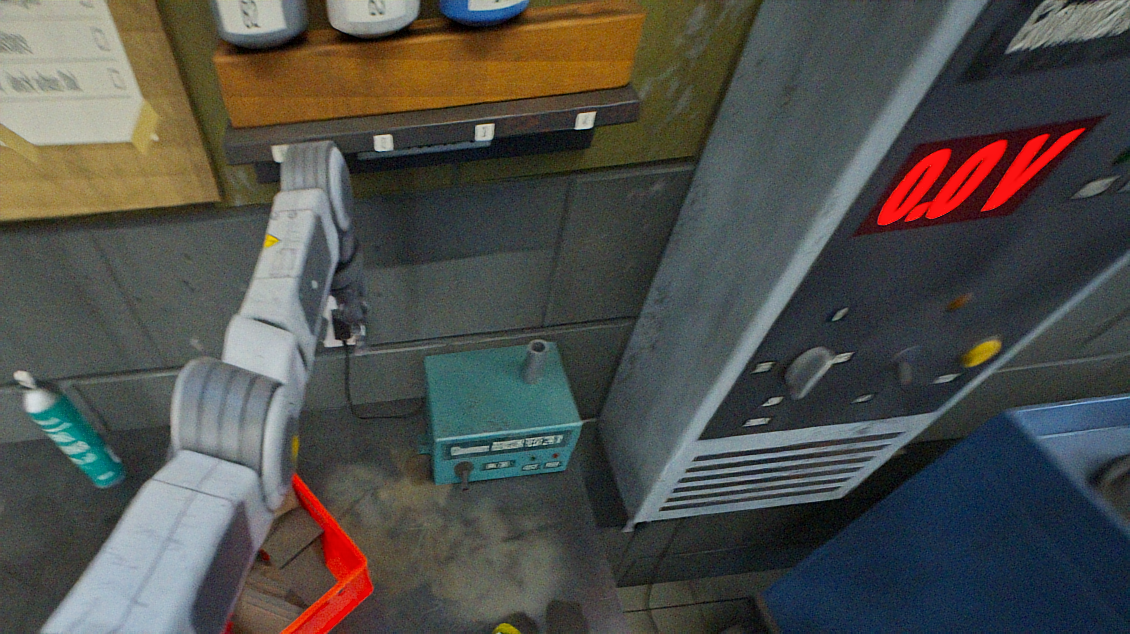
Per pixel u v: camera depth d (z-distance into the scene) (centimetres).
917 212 45.1
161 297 68.4
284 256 38.7
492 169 59.5
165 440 85.3
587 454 106.9
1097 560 70.3
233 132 46.3
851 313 53.6
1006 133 40.7
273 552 67.5
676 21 50.5
